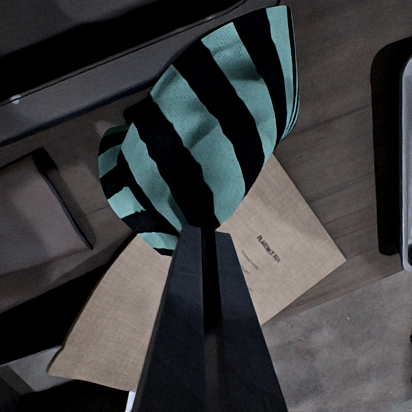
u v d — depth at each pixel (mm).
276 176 286
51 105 133
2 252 254
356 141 292
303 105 268
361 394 1884
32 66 214
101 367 270
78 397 315
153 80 140
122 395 297
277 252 321
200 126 116
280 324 1496
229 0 161
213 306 80
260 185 286
